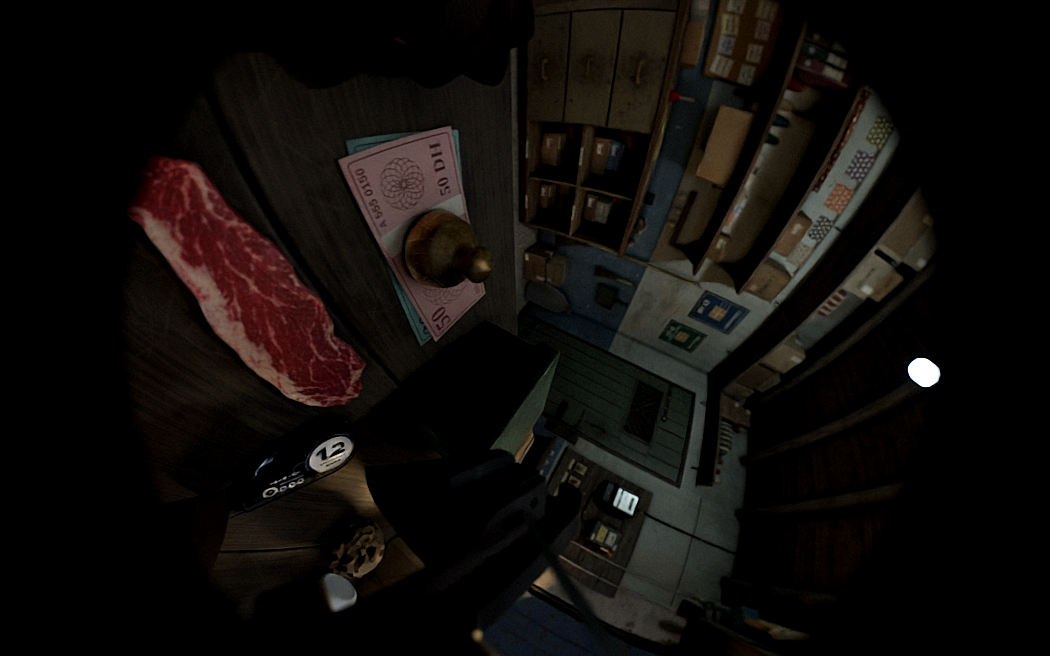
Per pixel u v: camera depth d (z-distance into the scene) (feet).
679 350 6.485
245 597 0.193
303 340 0.261
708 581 2.848
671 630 2.335
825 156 1.664
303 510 0.347
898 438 1.258
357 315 0.362
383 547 0.494
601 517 3.939
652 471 4.623
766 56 1.592
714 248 3.728
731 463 4.504
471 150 0.413
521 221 5.458
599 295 6.804
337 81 0.170
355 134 0.228
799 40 0.987
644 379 6.293
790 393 4.039
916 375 0.899
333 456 0.351
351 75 0.178
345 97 0.189
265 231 0.189
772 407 4.482
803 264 3.136
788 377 4.311
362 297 0.358
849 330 2.802
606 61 2.307
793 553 1.992
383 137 0.260
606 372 6.454
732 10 1.387
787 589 1.582
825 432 2.536
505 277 0.777
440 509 0.184
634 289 6.091
